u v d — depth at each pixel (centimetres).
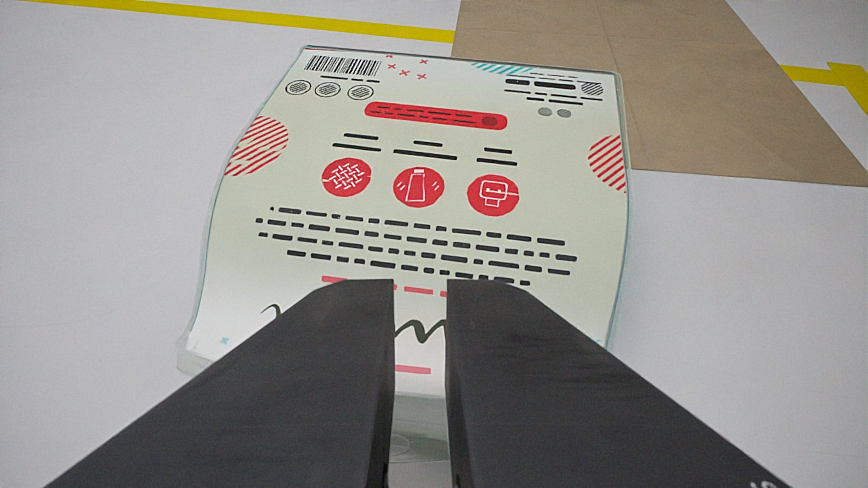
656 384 15.0
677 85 28.0
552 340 7.3
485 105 17.8
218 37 32.7
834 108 26.4
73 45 31.9
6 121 25.5
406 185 15.3
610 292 13.6
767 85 28.0
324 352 6.9
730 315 16.8
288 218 15.1
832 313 16.9
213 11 35.8
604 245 14.0
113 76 28.9
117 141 24.2
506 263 14.1
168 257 18.8
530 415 5.6
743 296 17.4
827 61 30.3
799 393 14.8
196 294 17.5
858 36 32.9
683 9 36.0
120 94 27.4
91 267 18.4
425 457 13.5
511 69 19.4
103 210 20.6
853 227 19.9
